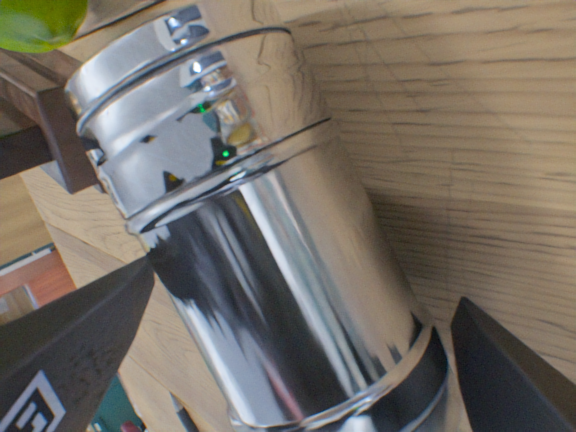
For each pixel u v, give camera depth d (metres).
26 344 0.074
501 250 0.103
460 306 0.113
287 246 0.088
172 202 0.087
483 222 0.103
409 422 0.094
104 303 0.091
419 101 0.101
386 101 0.108
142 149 0.086
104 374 0.097
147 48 0.083
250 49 0.088
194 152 0.084
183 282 0.095
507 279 0.106
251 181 0.087
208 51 0.084
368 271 0.096
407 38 0.097
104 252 0.363
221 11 0.087
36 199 0.460
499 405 0.091
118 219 0.296
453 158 0.102
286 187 0.089
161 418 0.504
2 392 0.067
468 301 0.111
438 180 0.107
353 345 0.092
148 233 0.095
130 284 0.101
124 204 0.095
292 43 0.098
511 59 0.084
